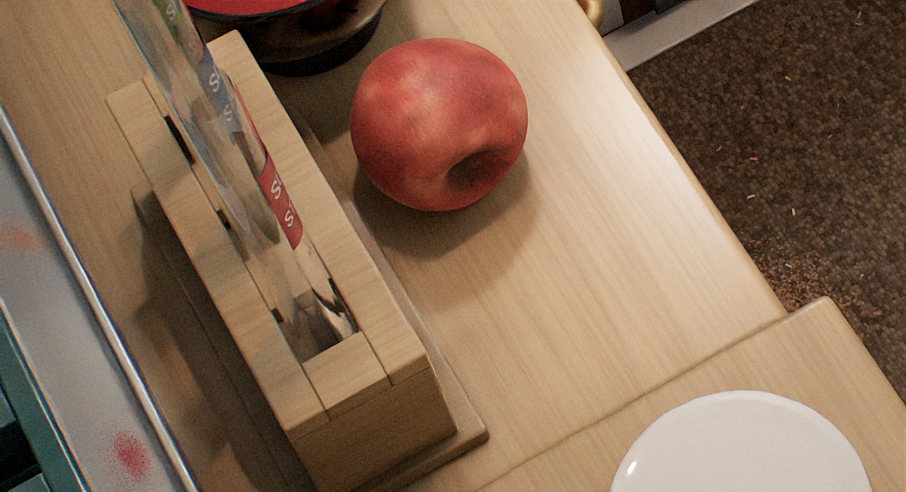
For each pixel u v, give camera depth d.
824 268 1.943
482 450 1.033
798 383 0.968
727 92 2.025
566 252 1.073
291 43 1.058
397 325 0.967
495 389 1.046
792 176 1.983
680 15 2.062
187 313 1.077
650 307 1.056
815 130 2.001
